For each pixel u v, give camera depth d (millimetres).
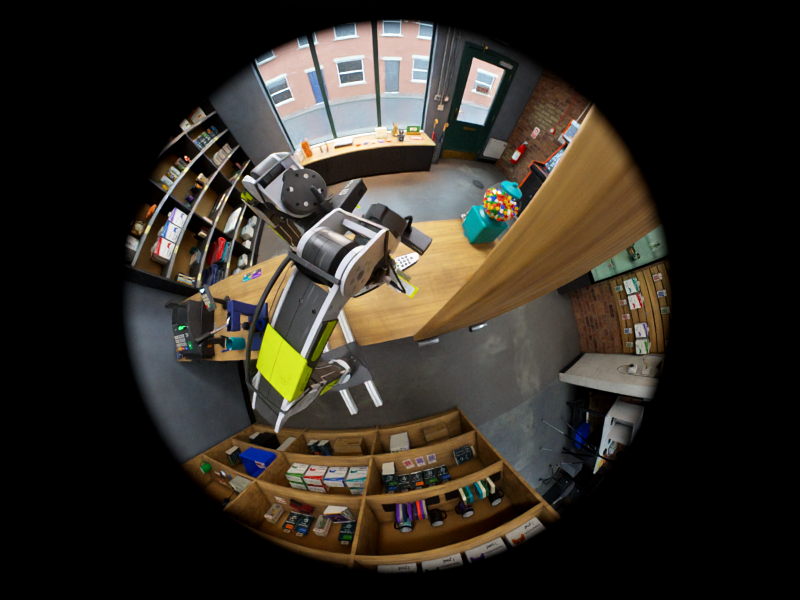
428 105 1279
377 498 433
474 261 740
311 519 306
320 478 619
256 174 126
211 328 594
